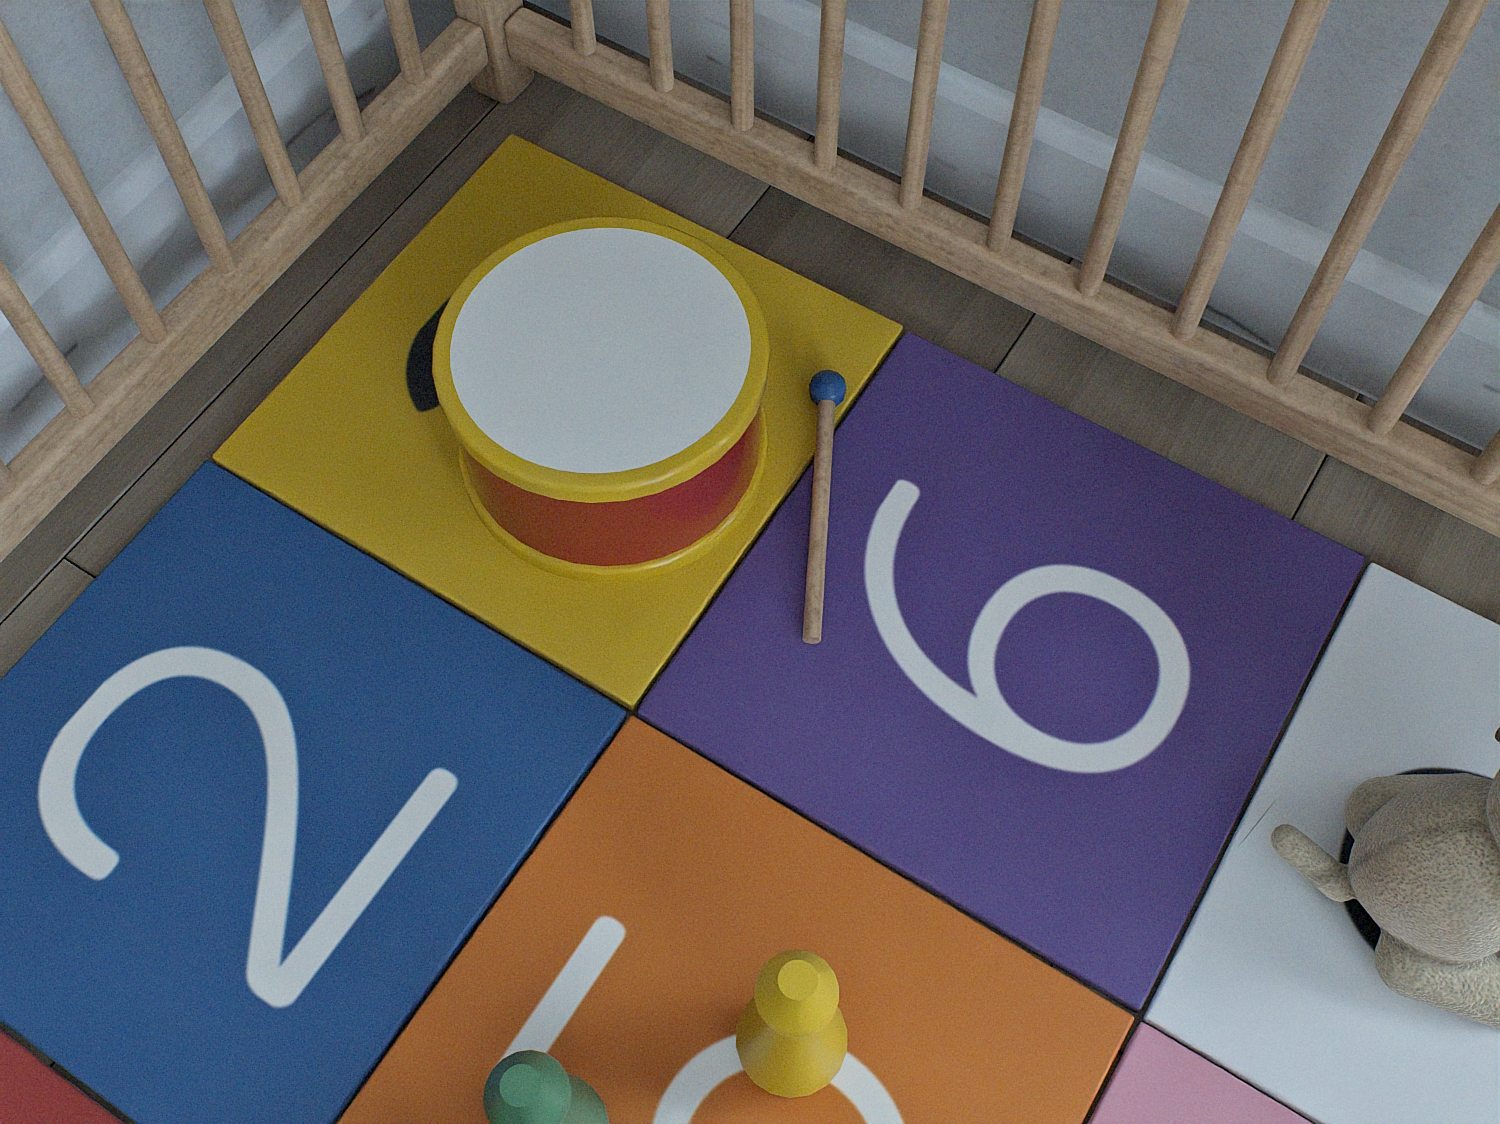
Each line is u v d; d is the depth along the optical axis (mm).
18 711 845
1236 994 773
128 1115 747
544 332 841
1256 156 756
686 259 864
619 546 855
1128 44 869
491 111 1067
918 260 1004
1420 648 863
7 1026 776
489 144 1051
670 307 849
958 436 928
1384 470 867
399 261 990
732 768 831
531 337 839
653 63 956
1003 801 821
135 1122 746
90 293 920
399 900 796
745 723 842
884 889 798
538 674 855
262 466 918
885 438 928
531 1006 771
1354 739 837
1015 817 817
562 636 866
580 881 800
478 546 893
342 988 775
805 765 830
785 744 836
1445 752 834
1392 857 725
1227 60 841
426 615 872
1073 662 859
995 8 902
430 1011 769
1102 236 856
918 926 789
